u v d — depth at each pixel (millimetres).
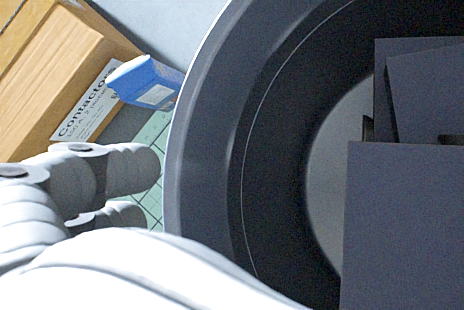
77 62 452
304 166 514
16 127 464
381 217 289
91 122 522
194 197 315
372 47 454
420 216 285
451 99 324
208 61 303
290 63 368
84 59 451
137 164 150
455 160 283
